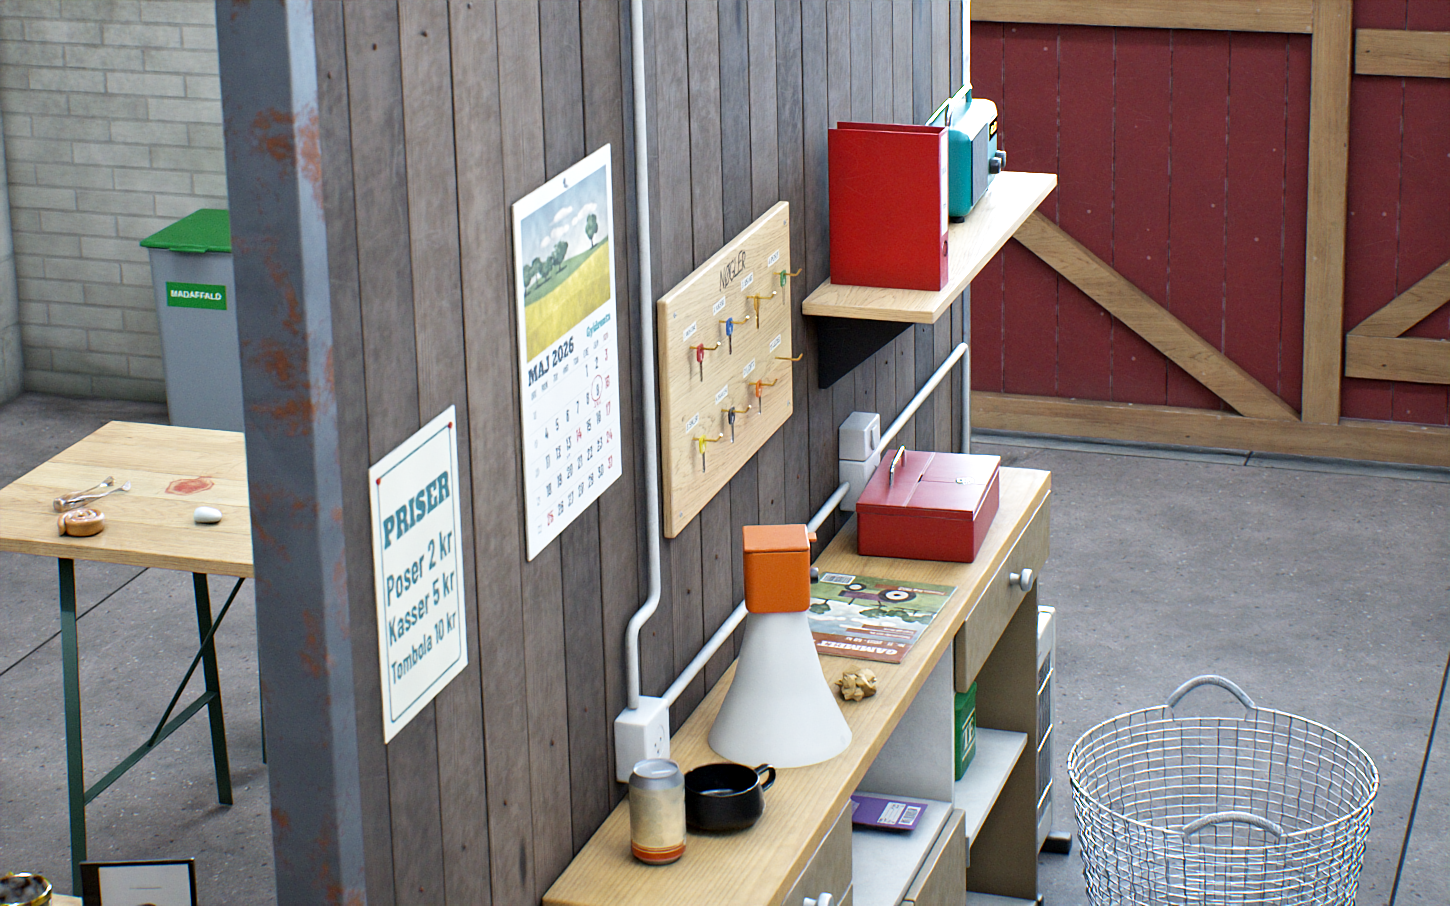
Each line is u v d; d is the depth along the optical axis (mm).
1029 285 7581
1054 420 7604
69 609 5103
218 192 7902
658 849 3530
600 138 3518
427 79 3036
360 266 2909
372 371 2950
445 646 3158
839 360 4440
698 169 3870
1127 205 7442
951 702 4358
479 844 3294
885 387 4840
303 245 2778
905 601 4310
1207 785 5138
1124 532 6989
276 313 2801
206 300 7573
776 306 4178
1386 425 7346
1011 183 4995
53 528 5052
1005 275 7596
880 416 4821
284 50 2727
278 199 2769
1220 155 7330
